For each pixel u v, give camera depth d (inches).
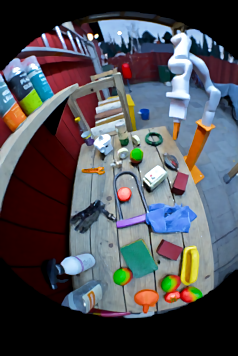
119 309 5.08
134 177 18.37
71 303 3.62
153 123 82.35
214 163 49.91
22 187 9.23
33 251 6.97
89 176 21.09
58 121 14.51
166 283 6.09
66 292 6.52
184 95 10.55
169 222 12.17
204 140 29.90
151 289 7.28
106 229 14.45
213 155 53.02
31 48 4.10
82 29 27.81
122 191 15.63
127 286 8.23
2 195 2.54
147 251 10.16
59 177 17.65
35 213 10.19
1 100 3.50
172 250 9.27
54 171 16.54
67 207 17.77
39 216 10.70
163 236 12.16
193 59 12.01
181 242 10.88
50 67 13.73
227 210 33.18
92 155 24.49
